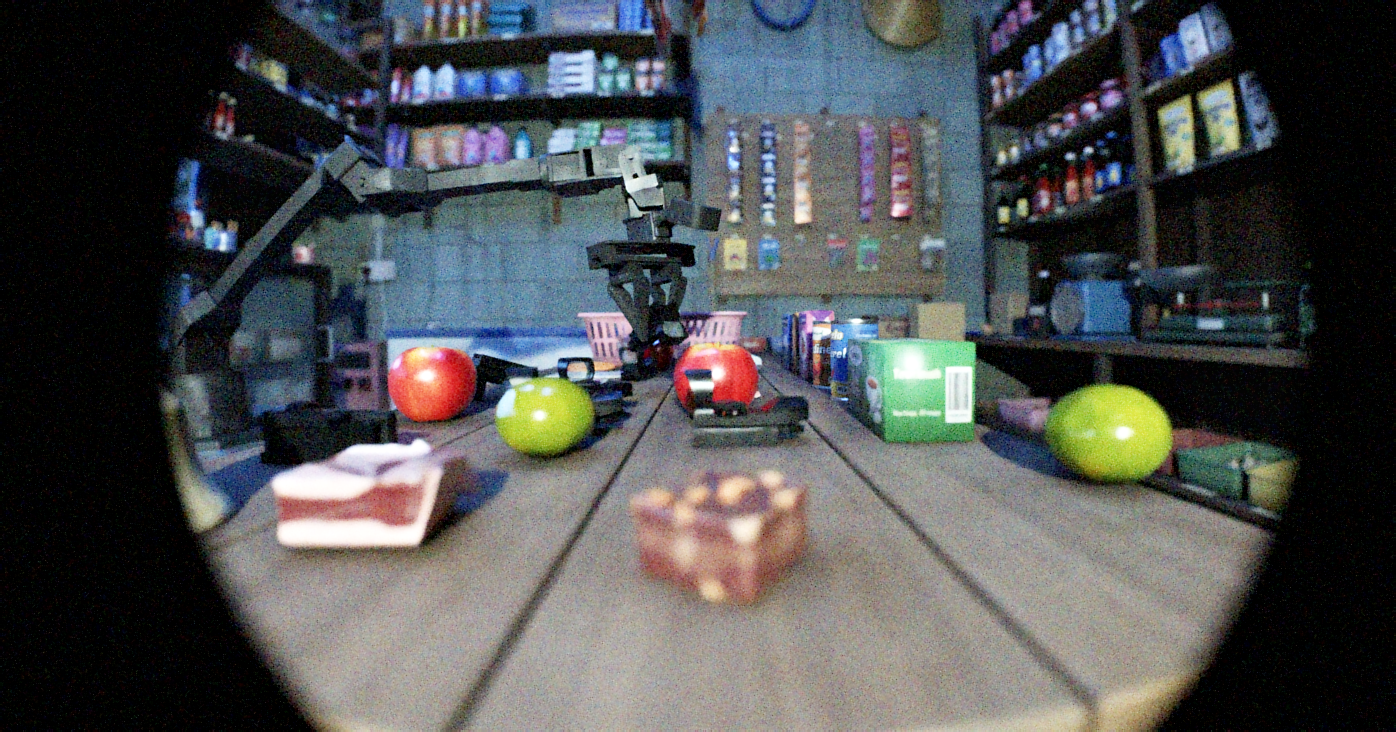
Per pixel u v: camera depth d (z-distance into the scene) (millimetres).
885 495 247
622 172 585
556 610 144
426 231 2315
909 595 151
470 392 445
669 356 934
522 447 298
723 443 345
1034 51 1984
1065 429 239
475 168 563
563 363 500
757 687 111
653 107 2225
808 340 730
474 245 2329
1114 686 100
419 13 2296
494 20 2084
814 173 2369
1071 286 1572
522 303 2343
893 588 156
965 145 2437
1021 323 2181
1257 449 1154
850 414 465
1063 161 2069
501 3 2086
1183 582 140
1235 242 1342
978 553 177
